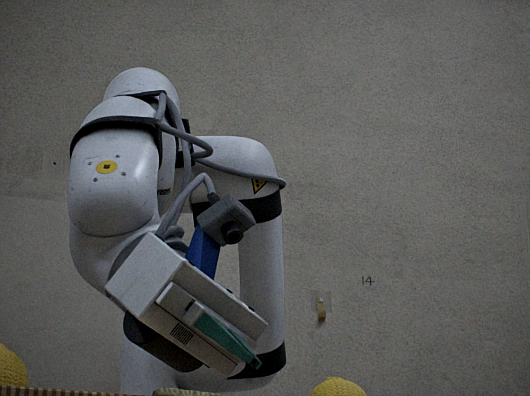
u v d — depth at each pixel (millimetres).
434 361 1681
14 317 1576
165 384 1370
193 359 1070
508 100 1913
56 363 1561
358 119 1834
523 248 1796
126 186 1078
